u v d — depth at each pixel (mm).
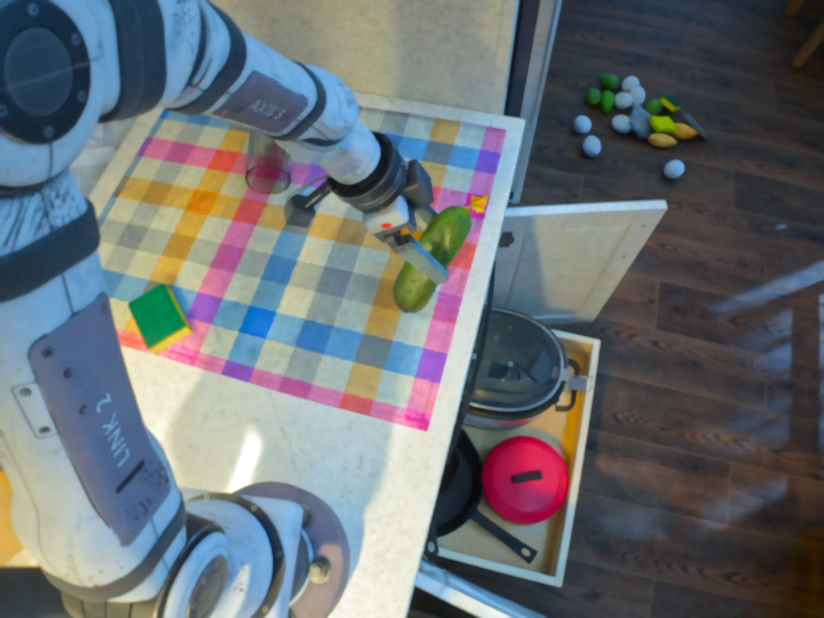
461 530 1246
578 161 1934
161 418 657
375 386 664
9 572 306
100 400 208
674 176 1853
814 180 1870
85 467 208
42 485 203
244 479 623
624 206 1017
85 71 150
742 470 1462
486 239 747
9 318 161
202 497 437
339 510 605
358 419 649
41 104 138
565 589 1359
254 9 774
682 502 1435
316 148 398
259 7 768
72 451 200
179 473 628
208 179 810
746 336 1629
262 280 732
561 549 1150
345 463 628
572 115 2028
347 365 677
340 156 425
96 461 212
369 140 436
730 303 1678
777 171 1891
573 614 1333
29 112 135
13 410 180
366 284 724
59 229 168
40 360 175
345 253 745
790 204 1829
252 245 757
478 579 1380
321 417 651
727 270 1728
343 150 419
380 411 651
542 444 1257
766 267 1727
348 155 425
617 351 1627
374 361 678
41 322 171
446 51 760
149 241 767
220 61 232
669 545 1391
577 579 1368
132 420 232
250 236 763
